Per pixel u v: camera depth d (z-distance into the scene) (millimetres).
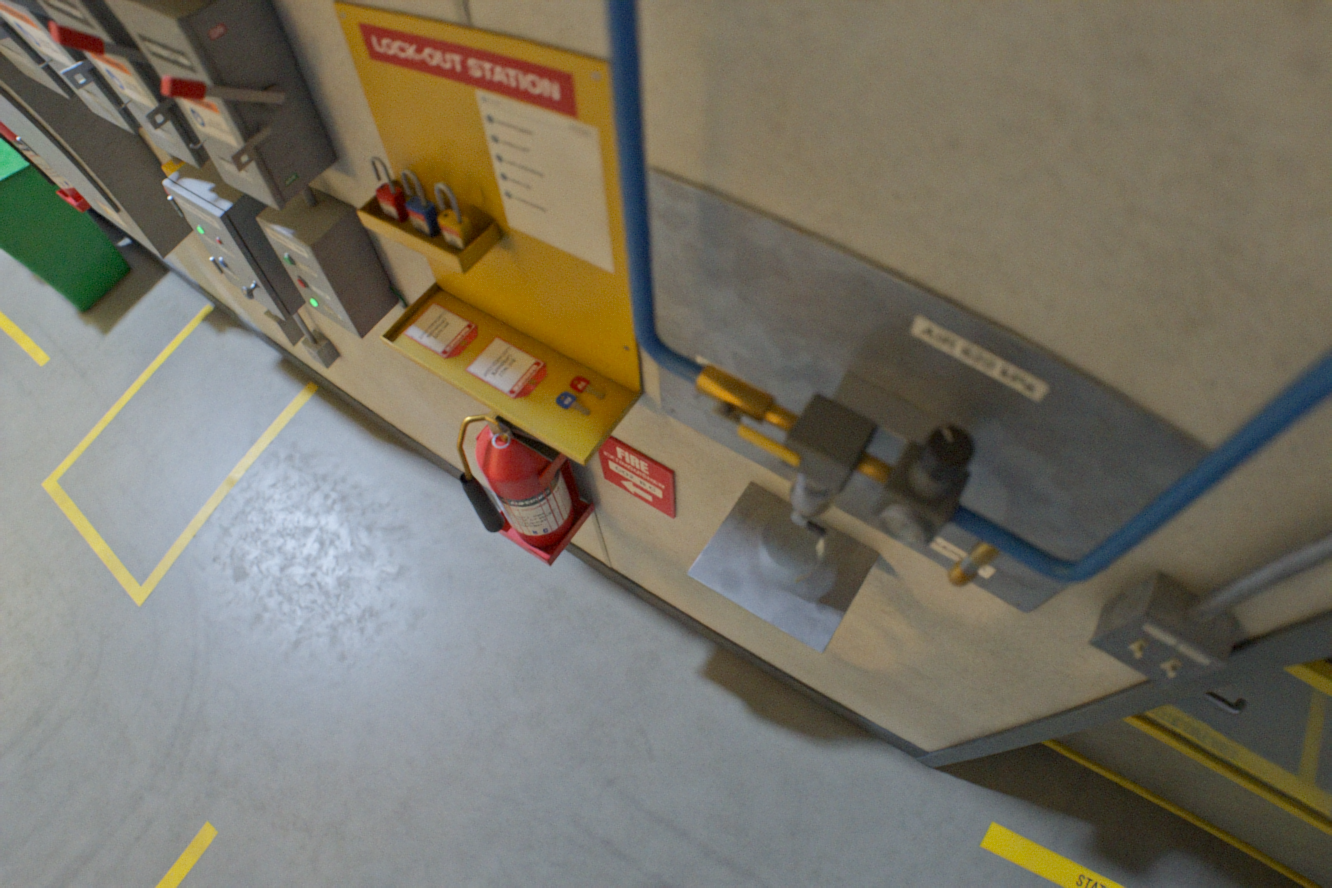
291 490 2061
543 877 1573
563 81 553
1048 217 416
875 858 1591
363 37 631
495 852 1599
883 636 1169
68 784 1600
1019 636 892
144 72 768
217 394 2234
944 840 1604
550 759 1716
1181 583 605
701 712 1777
